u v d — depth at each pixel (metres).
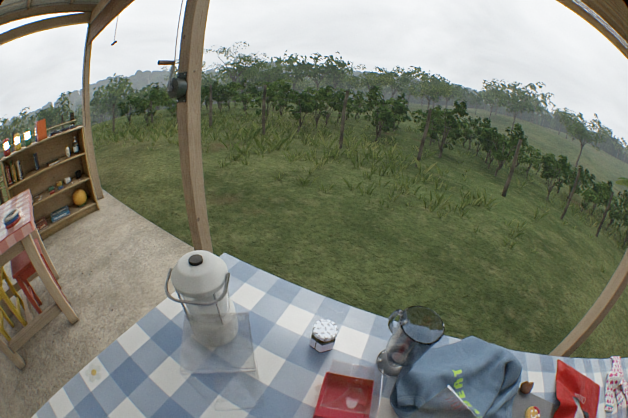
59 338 0.680
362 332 0.431
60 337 0.690
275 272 1.613
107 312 1.006
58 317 0.792
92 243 1.503
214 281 0.304
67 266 1.182
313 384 0.325
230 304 0.381
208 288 0.295
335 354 0.382
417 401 0.273
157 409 0.224
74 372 0.572
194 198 1.158
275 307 0.469
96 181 2.100
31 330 0.493
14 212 0.474
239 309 0.451
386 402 0.295
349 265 1.807
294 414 0.273
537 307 1.354
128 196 2.352
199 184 1.163
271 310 0.461
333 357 0.376
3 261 0.367
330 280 1.641
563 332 1.032
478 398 0.263
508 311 1.363
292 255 1.849
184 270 0.294
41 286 0.898
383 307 1.445
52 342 0.625
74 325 0.815
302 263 1.776
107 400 0.194
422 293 1.572
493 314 1.354
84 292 1.057
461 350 0.377
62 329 0.742
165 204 2.340
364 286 1.613
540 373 0.272
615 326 0.747
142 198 2.406
